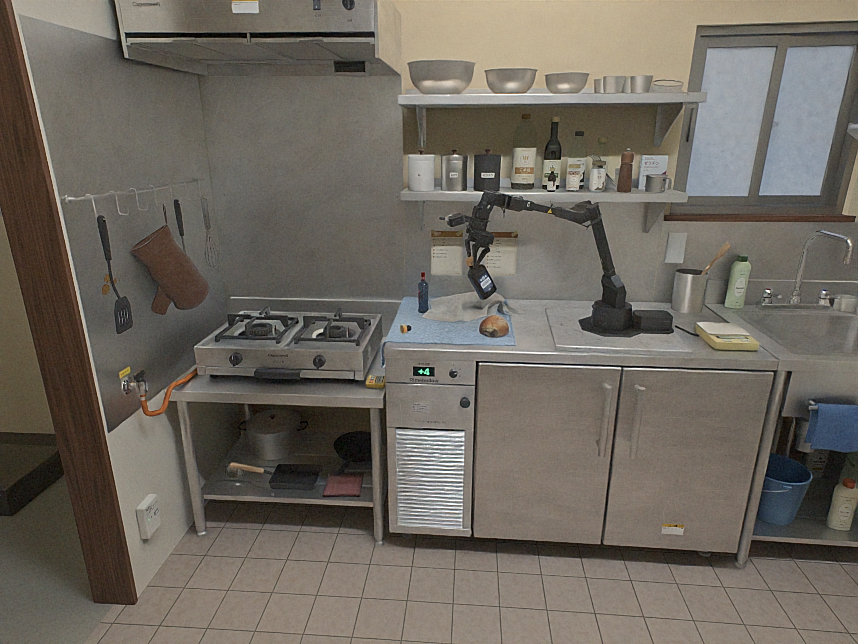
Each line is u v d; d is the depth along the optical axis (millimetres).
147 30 1621
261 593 1860
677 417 1772
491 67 2056
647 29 1980
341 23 1574
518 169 2042
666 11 1958
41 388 2641
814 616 1786
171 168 1972
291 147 2200
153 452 1909
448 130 2136
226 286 2406
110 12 1640
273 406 2577
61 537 2125
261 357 1925
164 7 1598
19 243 1455
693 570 1963
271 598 1840
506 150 2142
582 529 1932
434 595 1850
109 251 1548
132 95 1744
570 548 2060
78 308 1518
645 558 2015
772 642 1694
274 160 2221
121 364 1718
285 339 2001
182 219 2053
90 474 1669
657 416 1777
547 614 1780
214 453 2365
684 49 1991
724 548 1910
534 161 2043
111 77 1644
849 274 2189
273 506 2290
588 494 1886
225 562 1994
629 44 1998
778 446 2442
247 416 2525
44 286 1488
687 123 2108
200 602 1827
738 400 1738
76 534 2140
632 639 1696
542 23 1998
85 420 1610
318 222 2286
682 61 2003
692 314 2113
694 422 1773
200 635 1709
